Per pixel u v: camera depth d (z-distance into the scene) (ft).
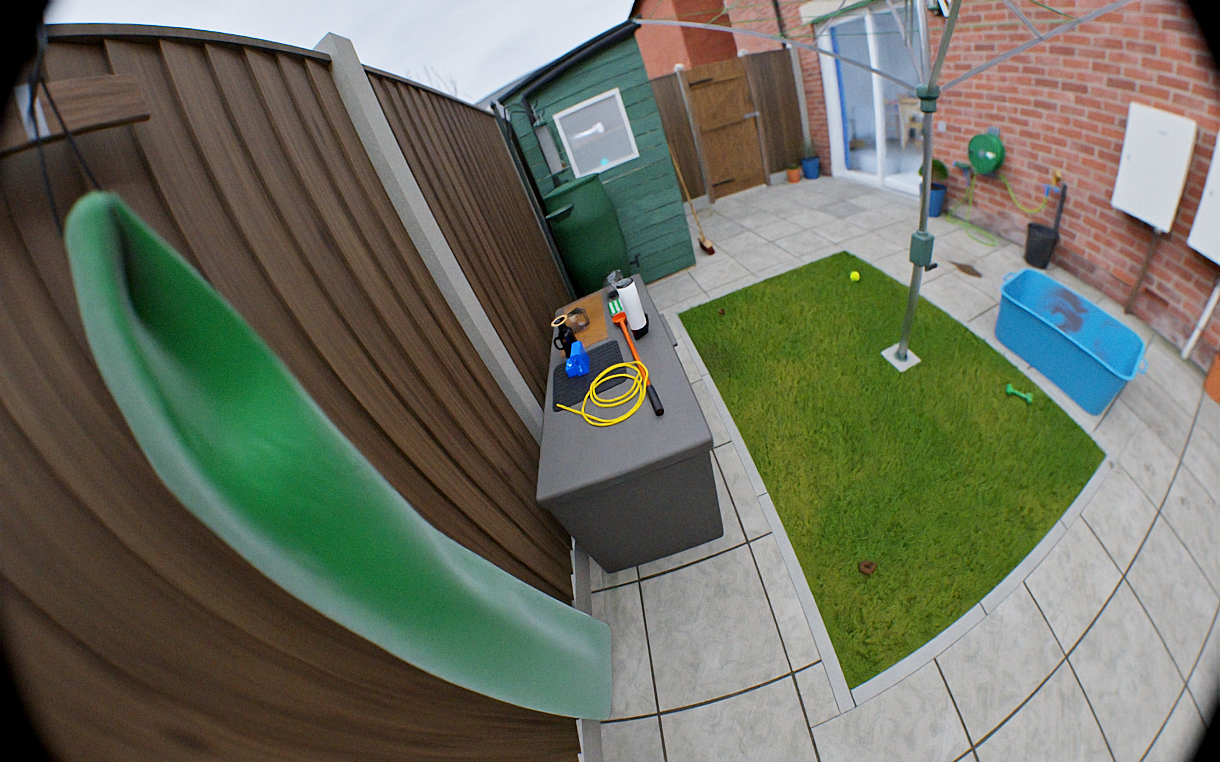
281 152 1.078
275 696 0.528
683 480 2.882
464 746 1.202
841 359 4.817
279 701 0.531
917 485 2.936
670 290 8.880
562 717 2.146
